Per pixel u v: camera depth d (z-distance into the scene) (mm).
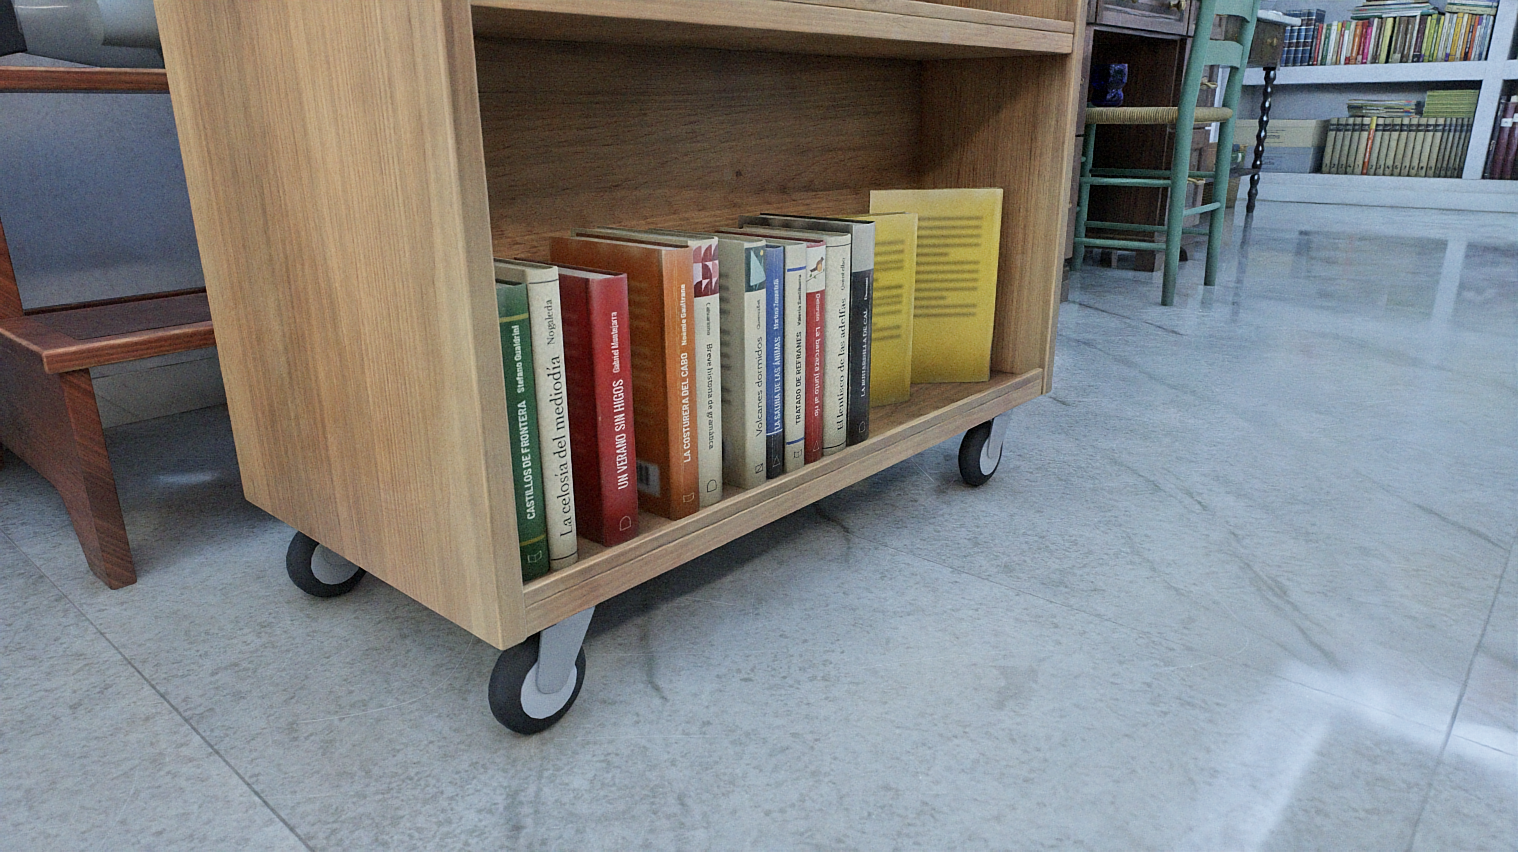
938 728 717
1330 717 726
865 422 952
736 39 801
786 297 826
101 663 811
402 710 744
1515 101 3989
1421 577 940
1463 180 4143
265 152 684
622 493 726
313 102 621
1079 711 736
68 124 1319
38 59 1280
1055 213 1116
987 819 625
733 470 842
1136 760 680
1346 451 1282
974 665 798
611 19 615
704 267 744
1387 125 4291
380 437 671
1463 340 1877
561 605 665
